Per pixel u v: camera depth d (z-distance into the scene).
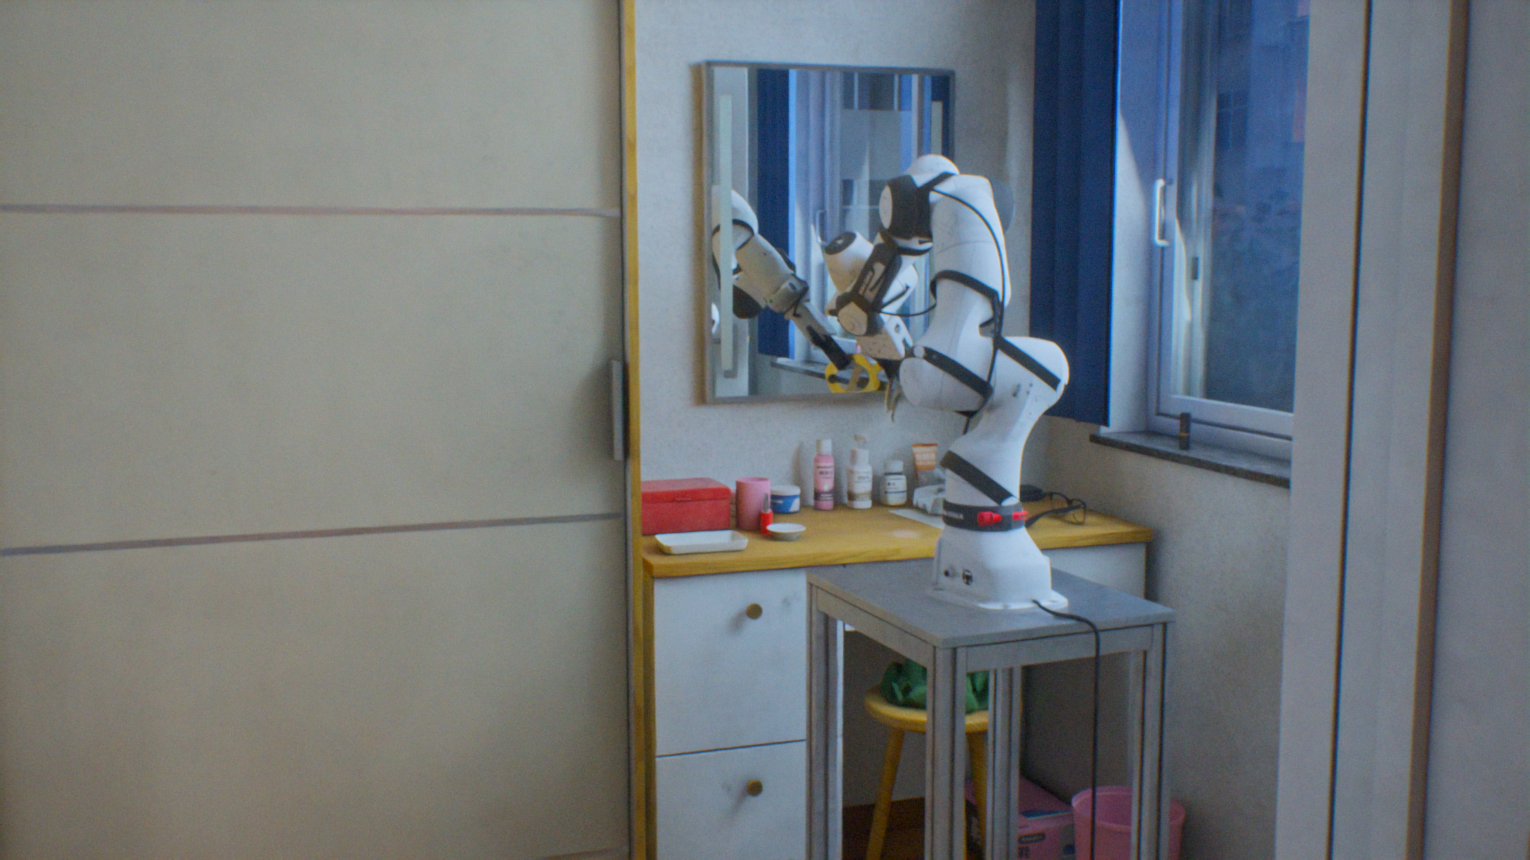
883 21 3.123
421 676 2.385
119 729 2.248
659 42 2.977
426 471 2.350
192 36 2.171
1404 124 0.856
